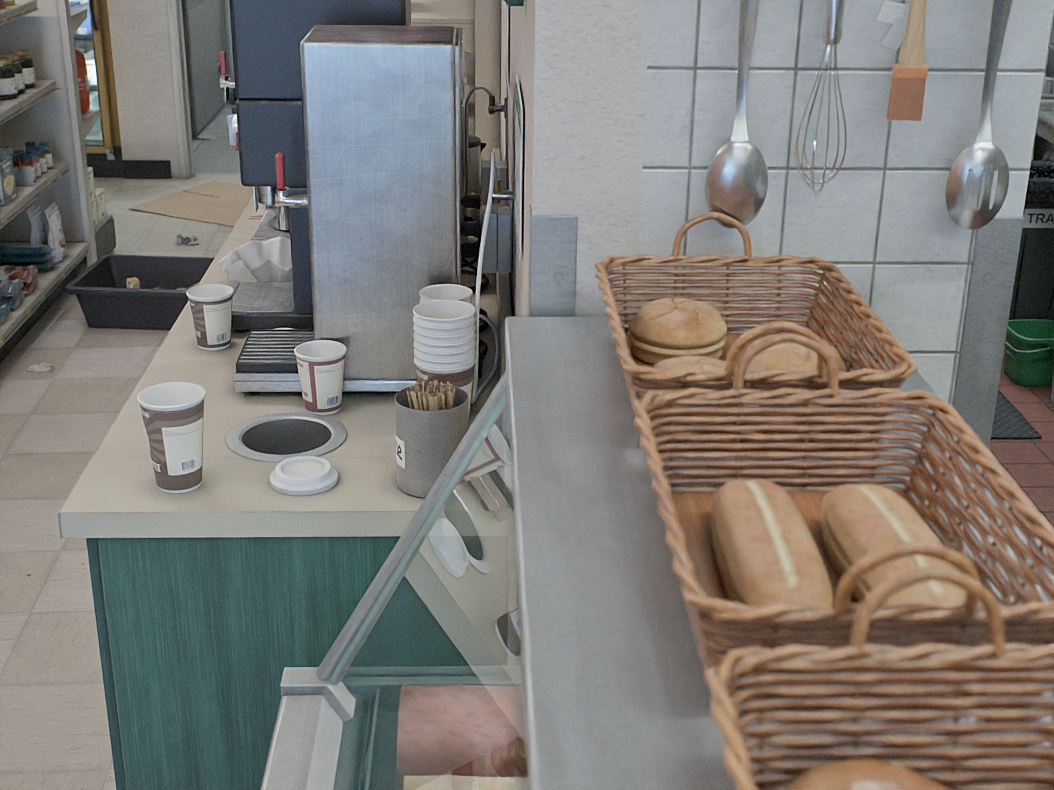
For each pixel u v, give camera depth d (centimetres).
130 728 195.6
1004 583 93.2
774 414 118.5
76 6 727.4
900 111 144.1
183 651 191.2
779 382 116.2
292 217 238.8
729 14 144.9
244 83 230.0
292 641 191.2
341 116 203.2
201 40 836.2
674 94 147.8
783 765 76.9
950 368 160.9
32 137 557.6
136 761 197.8
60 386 460.5
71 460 407.0
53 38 543.4
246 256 278.8
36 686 300.1
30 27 541.6
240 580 187.4
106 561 185.6
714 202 146.6
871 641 82.5
